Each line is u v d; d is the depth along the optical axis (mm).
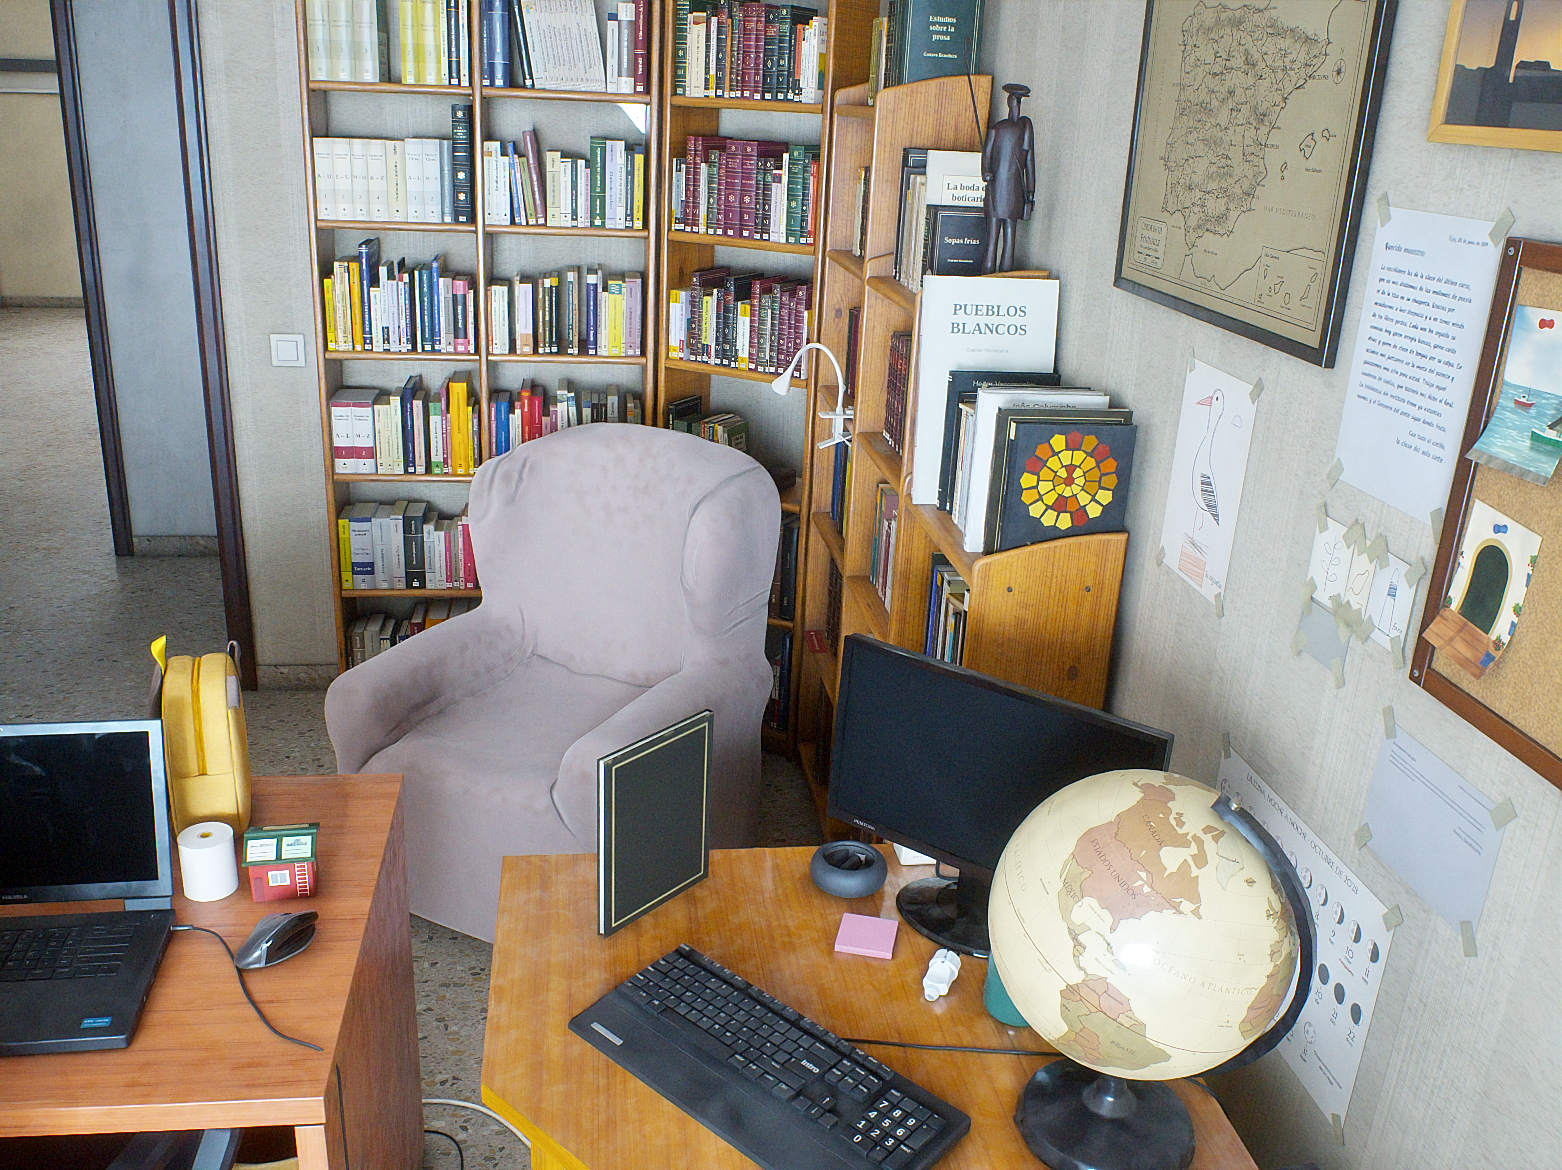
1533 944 1204
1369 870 1464
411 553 3739
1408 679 1394
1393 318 1415
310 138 3313
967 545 2194
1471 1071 1288
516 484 3079
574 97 3370
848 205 3250
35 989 1531
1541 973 1193
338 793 2032
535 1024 1602
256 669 4038
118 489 5008
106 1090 1413
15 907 1710
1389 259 1421
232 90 3479
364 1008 1724
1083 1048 1298
